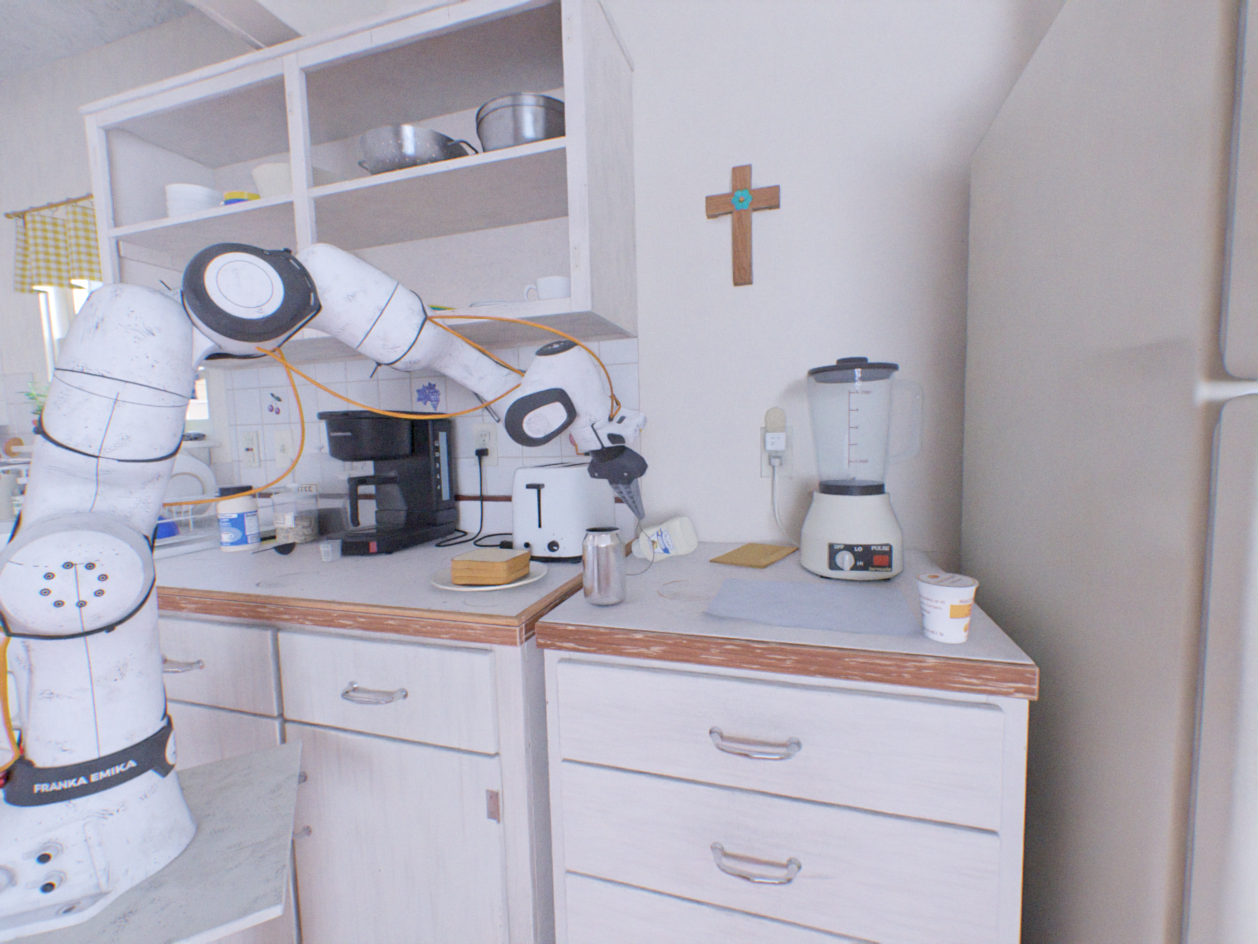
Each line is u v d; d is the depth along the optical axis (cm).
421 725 83.0
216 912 52.8
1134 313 51.6
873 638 66.9
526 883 82.3
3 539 157.7
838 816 65.9
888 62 109.9
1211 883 41.8
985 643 64.6
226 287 55.8
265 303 58.0
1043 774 71.1
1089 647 59.7
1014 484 81.0
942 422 112.6
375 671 84.7
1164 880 47.3
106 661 54.4
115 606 51.0
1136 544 51.3
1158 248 48.2
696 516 129.8
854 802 65.2
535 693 83.7
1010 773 61.8
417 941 87.0
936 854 62.9
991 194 91.0
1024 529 77.3
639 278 128.9
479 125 113.3
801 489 122.1
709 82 120.4
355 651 85.6
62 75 180.8
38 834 52.7
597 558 80.4
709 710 69.6
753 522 125.9
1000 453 86.8
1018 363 79.5
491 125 110.3
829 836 66.4
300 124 117.0
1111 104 55.5
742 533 126.9
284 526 132.8
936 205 109.5
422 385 148.8
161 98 128.2
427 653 81.5
